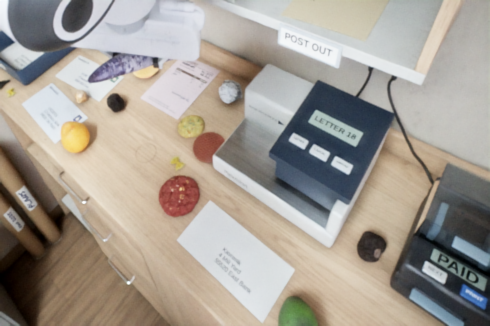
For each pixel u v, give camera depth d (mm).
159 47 458
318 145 645
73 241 1729
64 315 1512
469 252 501
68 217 1819
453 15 301
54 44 272
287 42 434
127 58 498
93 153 866
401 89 701
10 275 1655
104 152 863
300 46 424
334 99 700
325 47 400
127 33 417
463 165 672
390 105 737
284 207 671
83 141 847
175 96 958
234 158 747
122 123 919
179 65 1041
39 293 1585
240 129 796
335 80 798
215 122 884
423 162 724
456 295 501
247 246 671
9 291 1607
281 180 700
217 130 867
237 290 622
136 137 883
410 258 538
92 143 887
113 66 480
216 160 757
